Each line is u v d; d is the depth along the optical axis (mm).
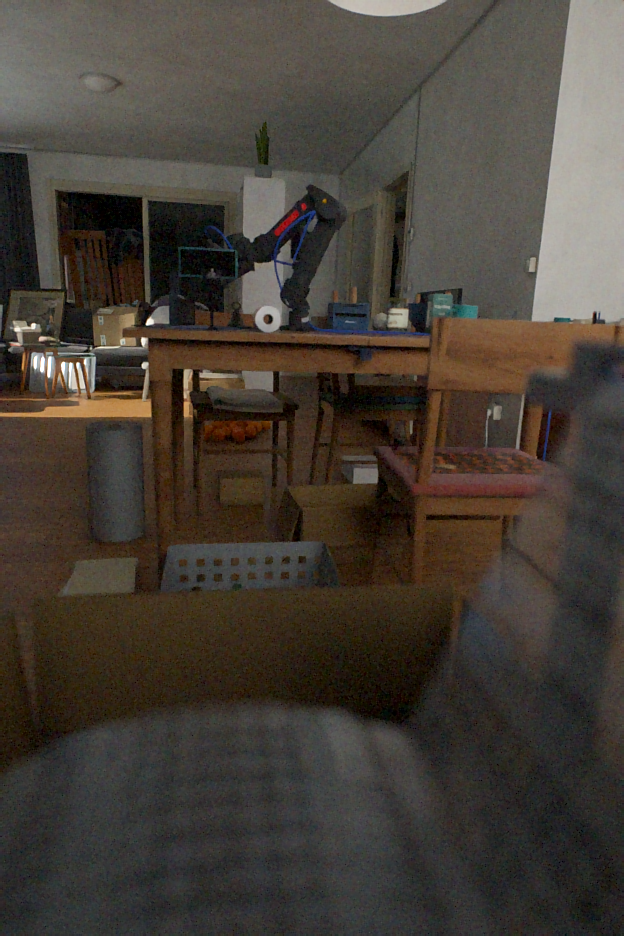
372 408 2474
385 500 1636
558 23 2860
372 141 6196
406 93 4916
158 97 5229
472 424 3218
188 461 3282
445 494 1267
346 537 1937
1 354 5745
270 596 676
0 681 573
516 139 3259
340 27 3850
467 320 1137
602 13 2799
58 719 659
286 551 1556
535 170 3068
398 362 1592
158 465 1560
